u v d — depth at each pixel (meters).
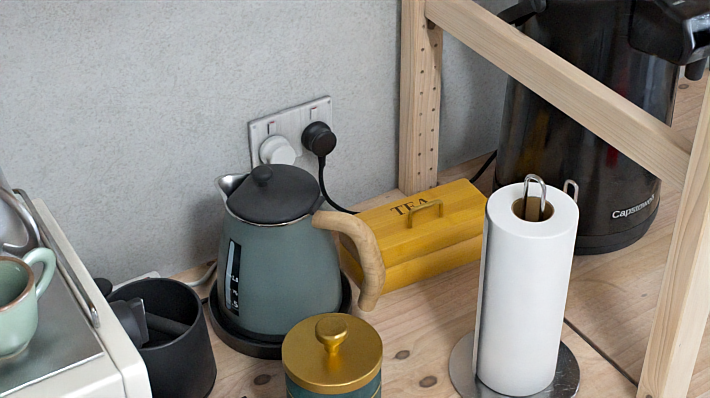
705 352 1.195
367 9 1.279
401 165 1.424
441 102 1.435
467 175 1.474
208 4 1.154
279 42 1.234
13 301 0.710
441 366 1.184
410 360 1.192
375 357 1.025
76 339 0.761
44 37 1.071
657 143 0.984
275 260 1.136
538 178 1.008
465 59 1.416
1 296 0.763
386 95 1.372
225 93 1.231
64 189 1.181
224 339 1.211
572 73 1.070
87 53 1.107
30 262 0.753
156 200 1.260
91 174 1.190
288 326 1.180
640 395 1.122
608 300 1.266
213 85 1.216
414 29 1.275
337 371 1.011
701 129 0.912
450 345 1.210
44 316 0.780
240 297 1.170
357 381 1.004
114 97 1.153
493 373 1.130
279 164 1.190
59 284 0.808
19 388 0.725
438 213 1.289
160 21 1.133
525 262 1.020
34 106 1.106
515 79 1.263
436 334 1.225
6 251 0.796
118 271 1.286
